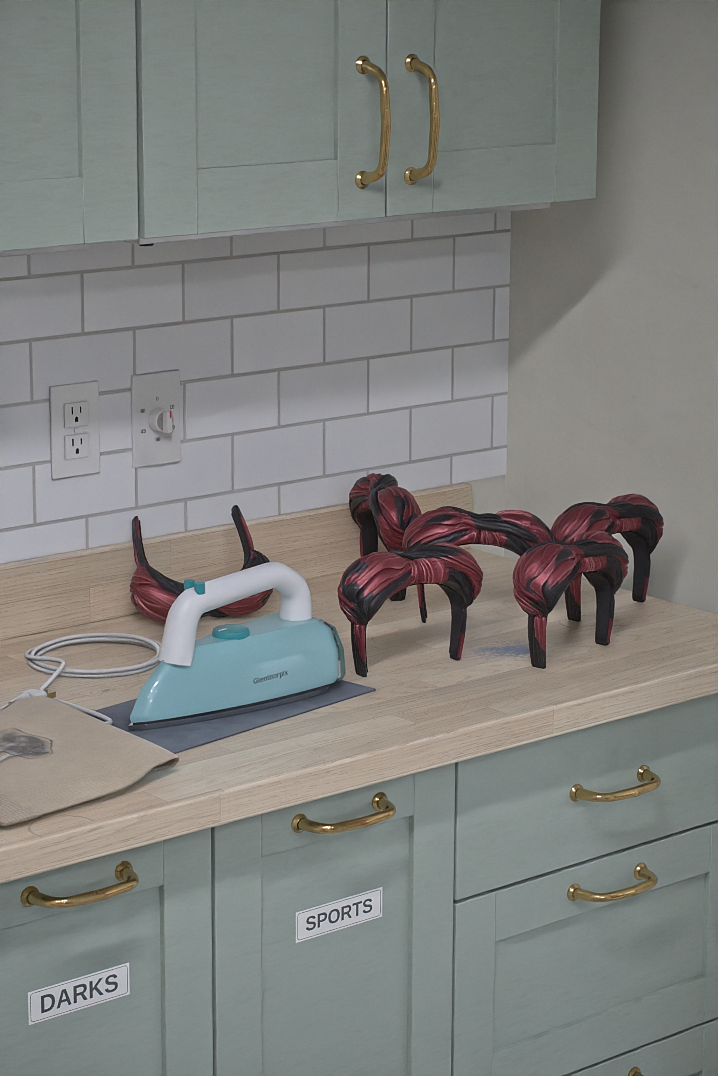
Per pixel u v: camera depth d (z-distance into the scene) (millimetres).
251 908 2737
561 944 3069
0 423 3128
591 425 3541
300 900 2791
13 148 2694
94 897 2543
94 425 3210
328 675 2947
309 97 2930
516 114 3136
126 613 3276
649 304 3427
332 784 2718
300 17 2902
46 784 2606
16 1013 2575
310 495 3460
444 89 3056
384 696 2946
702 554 3419
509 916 2992
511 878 2983
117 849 2551
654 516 3302
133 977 2662
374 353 3487
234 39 2849
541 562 3020
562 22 3146
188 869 2673
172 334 3268
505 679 3015
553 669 3056
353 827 2749
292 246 3365
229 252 3302
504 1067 3032
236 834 2706
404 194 3034
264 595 3261
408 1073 2939
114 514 3260
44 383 3158
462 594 3053
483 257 3583
